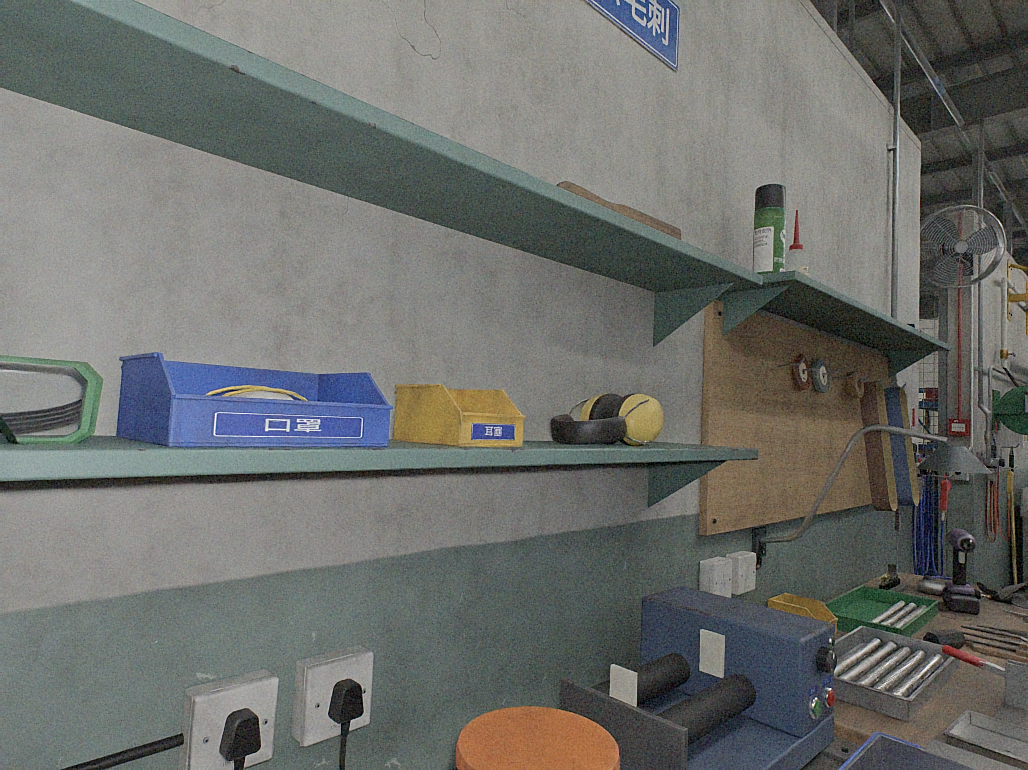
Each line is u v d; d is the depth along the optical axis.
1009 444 4.261
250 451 0.514
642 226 0.911
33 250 0.579
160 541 0.648
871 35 5.933
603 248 0.981
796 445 1.737
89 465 0.437
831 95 2.012
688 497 1.374
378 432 0.627
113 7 0.451
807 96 1.874
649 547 1.267
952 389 3.545
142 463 0.459
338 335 0.791
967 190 9.445
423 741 0.874
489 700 0.961
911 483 2.256
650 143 1.288
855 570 2.113
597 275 1.160
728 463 1.462
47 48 0.495
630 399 0.986
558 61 1.092
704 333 1.429
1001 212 9.525
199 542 0.674
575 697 0.901
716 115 1.484
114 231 0.623
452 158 0.667
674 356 1.342
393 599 0.843
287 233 0.747
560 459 0.779
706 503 1.393
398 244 0.856
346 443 0.602
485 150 0.970
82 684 0.601
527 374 1.028
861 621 1.588
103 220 0.617
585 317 1.134
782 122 1.747
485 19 0.973
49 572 0.584
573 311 1.111
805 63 1.865
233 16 0.707
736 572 1.465
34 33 0.475
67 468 0.428
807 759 0.946
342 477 0.792
